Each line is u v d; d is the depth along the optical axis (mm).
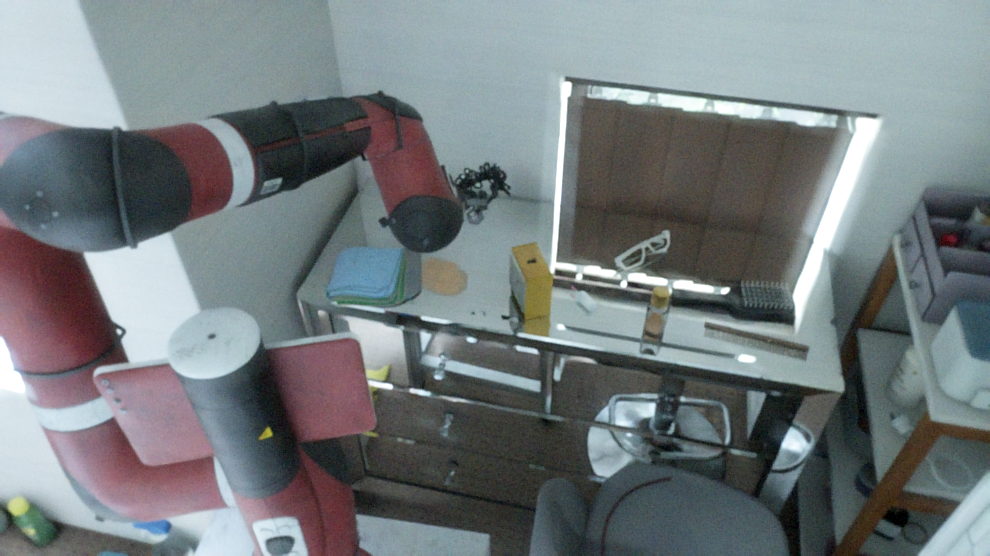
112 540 1949
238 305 1317
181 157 659
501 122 1572
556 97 1503
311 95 1466
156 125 1020
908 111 1363
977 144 1377
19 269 731
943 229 1388
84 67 911
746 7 1302
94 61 901
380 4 1450
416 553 1174
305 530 878
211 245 1201
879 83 1340
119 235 625
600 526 1295
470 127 1598
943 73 1303
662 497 1331
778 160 1557
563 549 1209
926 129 1379
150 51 984
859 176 1476
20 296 738
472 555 1172
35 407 808
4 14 883
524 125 1565
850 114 1428
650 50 1393
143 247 1122
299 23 1372
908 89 1336
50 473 1779
